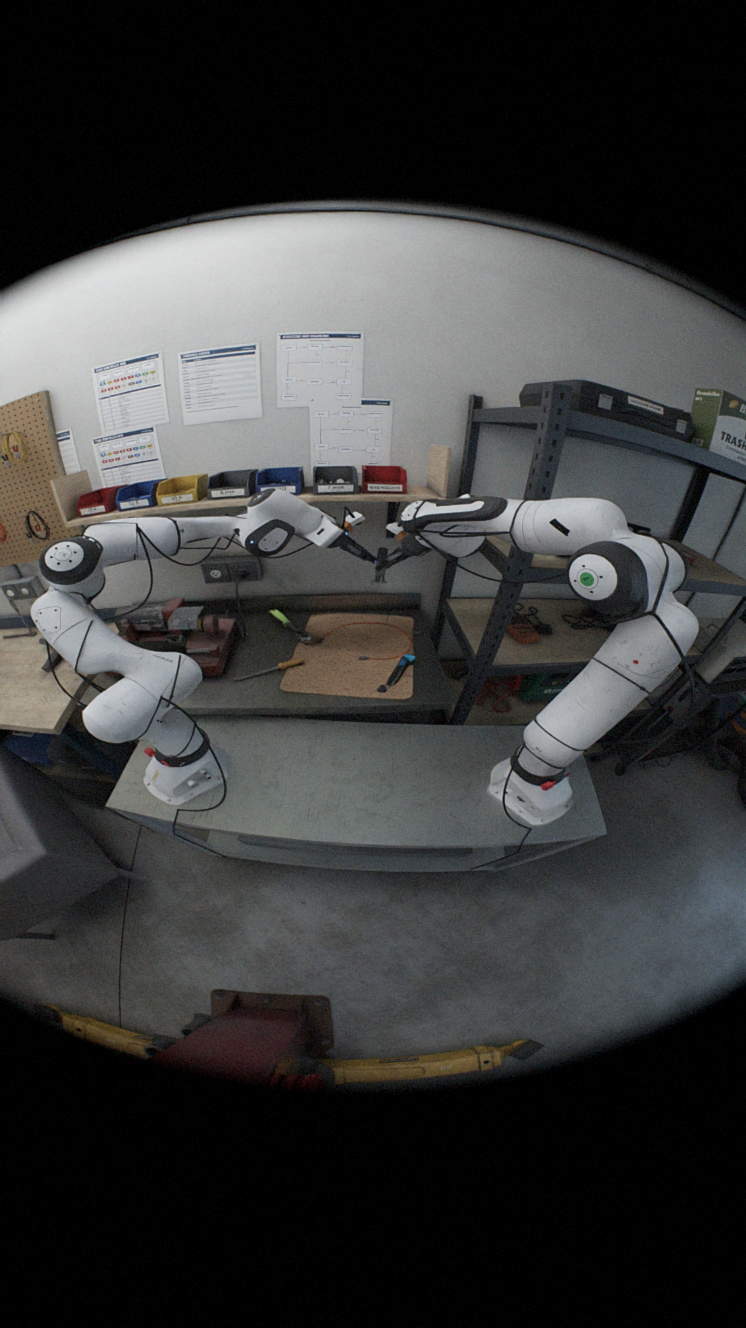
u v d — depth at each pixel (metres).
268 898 1.112
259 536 0.714
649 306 0.407
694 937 0.702
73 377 0.582
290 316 0.553
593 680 0.475
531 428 0.820
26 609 1.225
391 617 1.295
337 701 0.953
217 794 0.757
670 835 1.228
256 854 1.175
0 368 0.464
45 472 0.781
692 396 0.654
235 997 0.666
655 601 0.350
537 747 0.522
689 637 0.353
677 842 1.184
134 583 1.196
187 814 0.703
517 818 0.705
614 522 0.396
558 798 0.675
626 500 1.014
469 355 0.662
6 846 0.762
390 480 0.939
